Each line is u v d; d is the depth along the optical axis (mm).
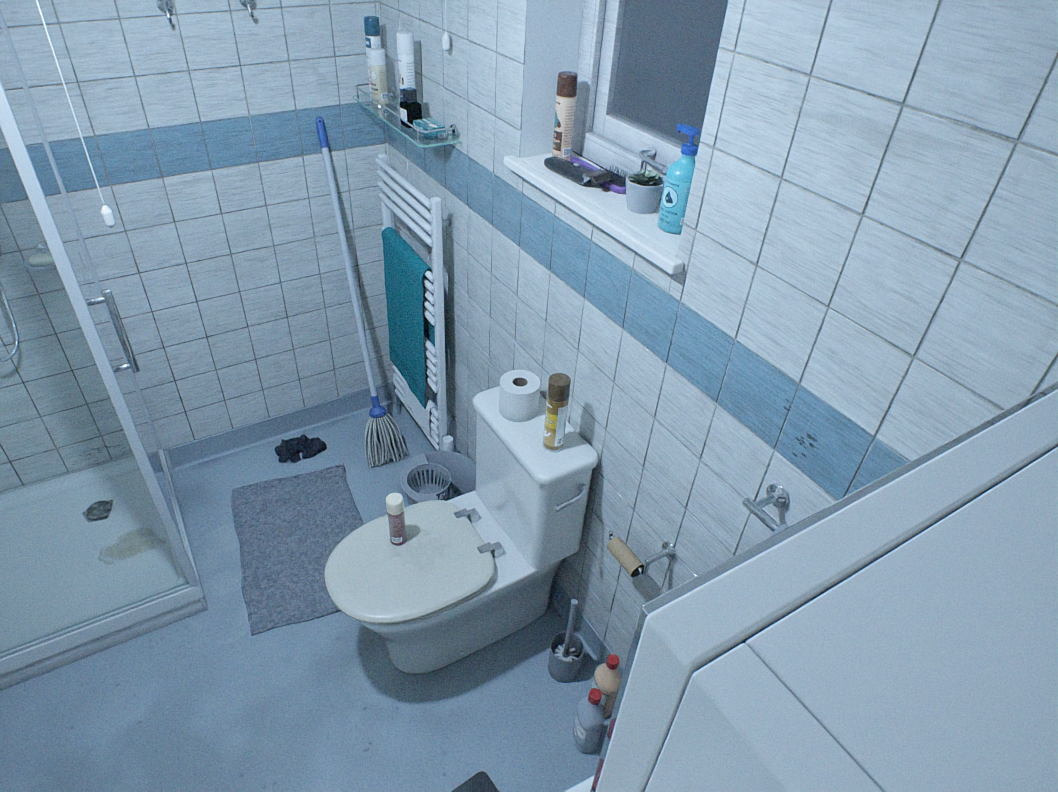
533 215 1756
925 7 817
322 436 2996
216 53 2053
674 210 1377
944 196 866
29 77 1853
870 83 905
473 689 2117
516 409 1857
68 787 1842
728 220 1194
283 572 2420
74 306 1537
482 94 1798
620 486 1775
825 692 133
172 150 2142
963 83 806
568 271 1690
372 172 2523
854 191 972
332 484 2763
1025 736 127
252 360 2712
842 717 129
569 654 2122
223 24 2019
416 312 2394
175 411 2663
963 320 891
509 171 1795
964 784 120
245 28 2054
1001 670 138
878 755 124
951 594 152
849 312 1038
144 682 2089
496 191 1887
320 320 2766
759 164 1102
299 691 2090
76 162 2026
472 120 1887
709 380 1360
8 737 1938
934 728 128
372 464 2836
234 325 2587
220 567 2436
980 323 873
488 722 2038
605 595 2032
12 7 1751
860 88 919
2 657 1978
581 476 1808
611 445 1755
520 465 1825
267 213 2413
